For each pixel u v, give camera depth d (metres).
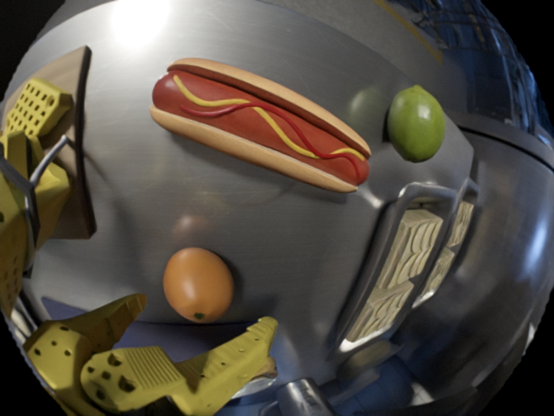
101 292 0.125
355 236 0.196
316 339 0.259
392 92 0.150
